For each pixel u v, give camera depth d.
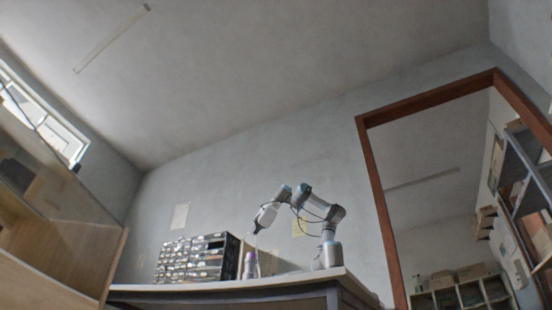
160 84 2.531
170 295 1.030
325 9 1.988
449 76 2.021
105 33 2.113
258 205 2.149
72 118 2.785
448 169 3.374
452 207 4.112
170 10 1.997
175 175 3.097
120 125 2.944
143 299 1.081
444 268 3.909
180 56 2.311
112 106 2.735
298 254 1.690
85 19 1.999
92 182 2.817
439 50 2.167
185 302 0.972
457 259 3.885
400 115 2.156
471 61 1.995
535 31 1.347
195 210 2.491
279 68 2.395
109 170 3.090
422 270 4.082
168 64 2.369
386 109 2.130
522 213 1.765
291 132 2.556
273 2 1.961
